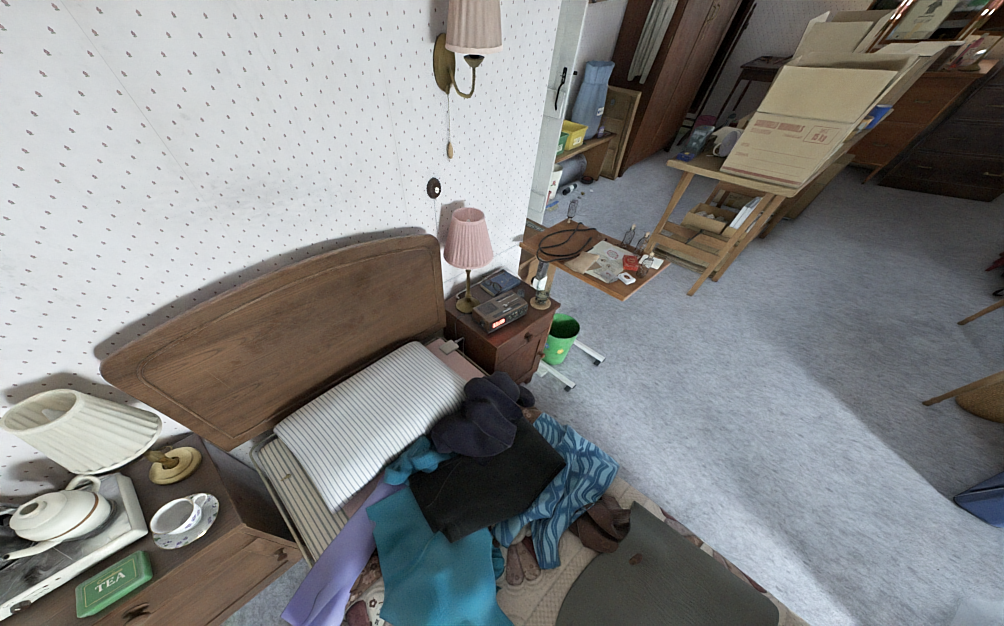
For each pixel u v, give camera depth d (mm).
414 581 779
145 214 677
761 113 1766
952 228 3020
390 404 1056
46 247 630
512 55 1002
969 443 1760
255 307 835
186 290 792
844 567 1393
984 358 2110
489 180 1222
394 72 815
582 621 810
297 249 898
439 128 971
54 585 763
